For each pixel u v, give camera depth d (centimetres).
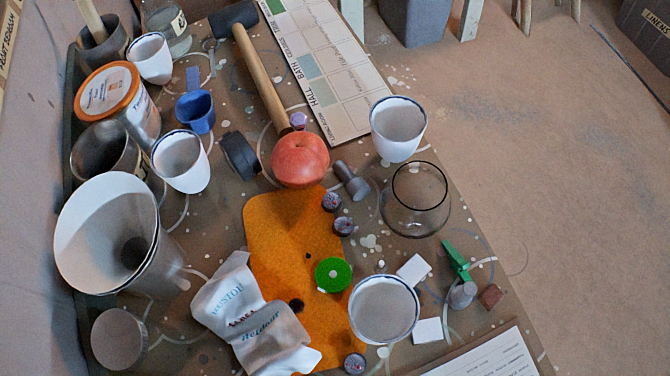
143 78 73.5
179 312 52.7
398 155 56.3
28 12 54.8
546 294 127.5
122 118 56.8
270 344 48.9
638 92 167.5
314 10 78.9
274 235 57.1
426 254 54.8
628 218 137.2
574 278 128.9
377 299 49.9
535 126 160.2
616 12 197.9
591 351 115.4
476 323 49.8
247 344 48.9
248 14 73.6
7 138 41.3
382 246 55.8
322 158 56.3
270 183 61.4
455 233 55.9
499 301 49.3
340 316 51.3
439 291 52.3
